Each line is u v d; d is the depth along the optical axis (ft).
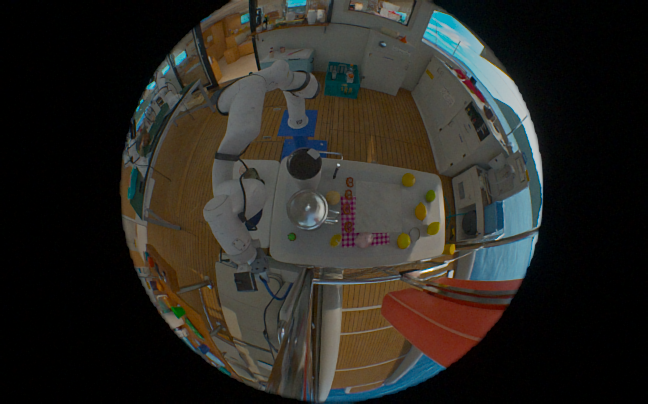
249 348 1.291
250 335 1.487
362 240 1.688
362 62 4.914
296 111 2.332
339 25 3.081
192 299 2.314
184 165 3.880
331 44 4.211
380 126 5.007
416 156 4.810
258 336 1.521
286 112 2.852
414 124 5.312
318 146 4.468
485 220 2.715
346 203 1.976
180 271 2.607
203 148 4.170
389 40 2.918
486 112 1.894
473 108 2.348
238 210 0.772
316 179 1.430
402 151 4.789
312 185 1.509
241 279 0.713
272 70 0.977
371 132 4.872
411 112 5.543
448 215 4.292
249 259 0.846
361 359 3.889
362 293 4.106
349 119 4.950
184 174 3.779
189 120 4.559
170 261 2.556
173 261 2.627
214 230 0.656
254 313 1.734
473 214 3.418
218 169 0.913
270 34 3.197
